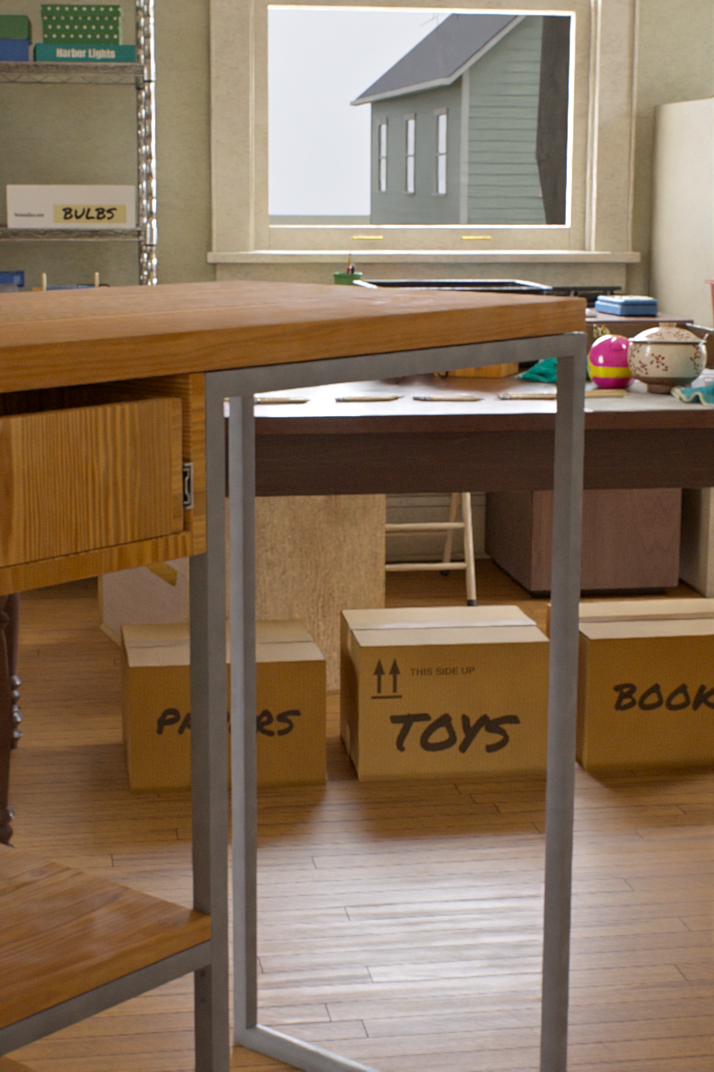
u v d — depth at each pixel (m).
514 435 2.963
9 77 5.208
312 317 1.699
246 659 2.368
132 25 5.235
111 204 4.871
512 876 3.073
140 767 3.466
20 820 3.327
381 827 3.302
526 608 4.997
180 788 3.486
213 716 1.627
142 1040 2.480
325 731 3.512
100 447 1.485
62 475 1.458
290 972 2.696
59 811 3.376
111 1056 2.434
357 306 1.847
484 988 2.646
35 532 1.444
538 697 3.570
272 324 1.627
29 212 4.842
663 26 5.467
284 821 3.330
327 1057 2.378
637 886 3.032
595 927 2.865
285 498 4.029
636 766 3.635
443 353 1.815
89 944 1.592
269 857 3.153
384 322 1.742
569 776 2.082
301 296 1.998
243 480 2.324
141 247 5.284
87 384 1.635
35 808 3.391
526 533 5.093
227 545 4.001
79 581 5.300
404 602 5.060
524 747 3.585
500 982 2.666
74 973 1.536
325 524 4.073
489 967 2.717
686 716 3.634
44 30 4.823
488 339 1.870
